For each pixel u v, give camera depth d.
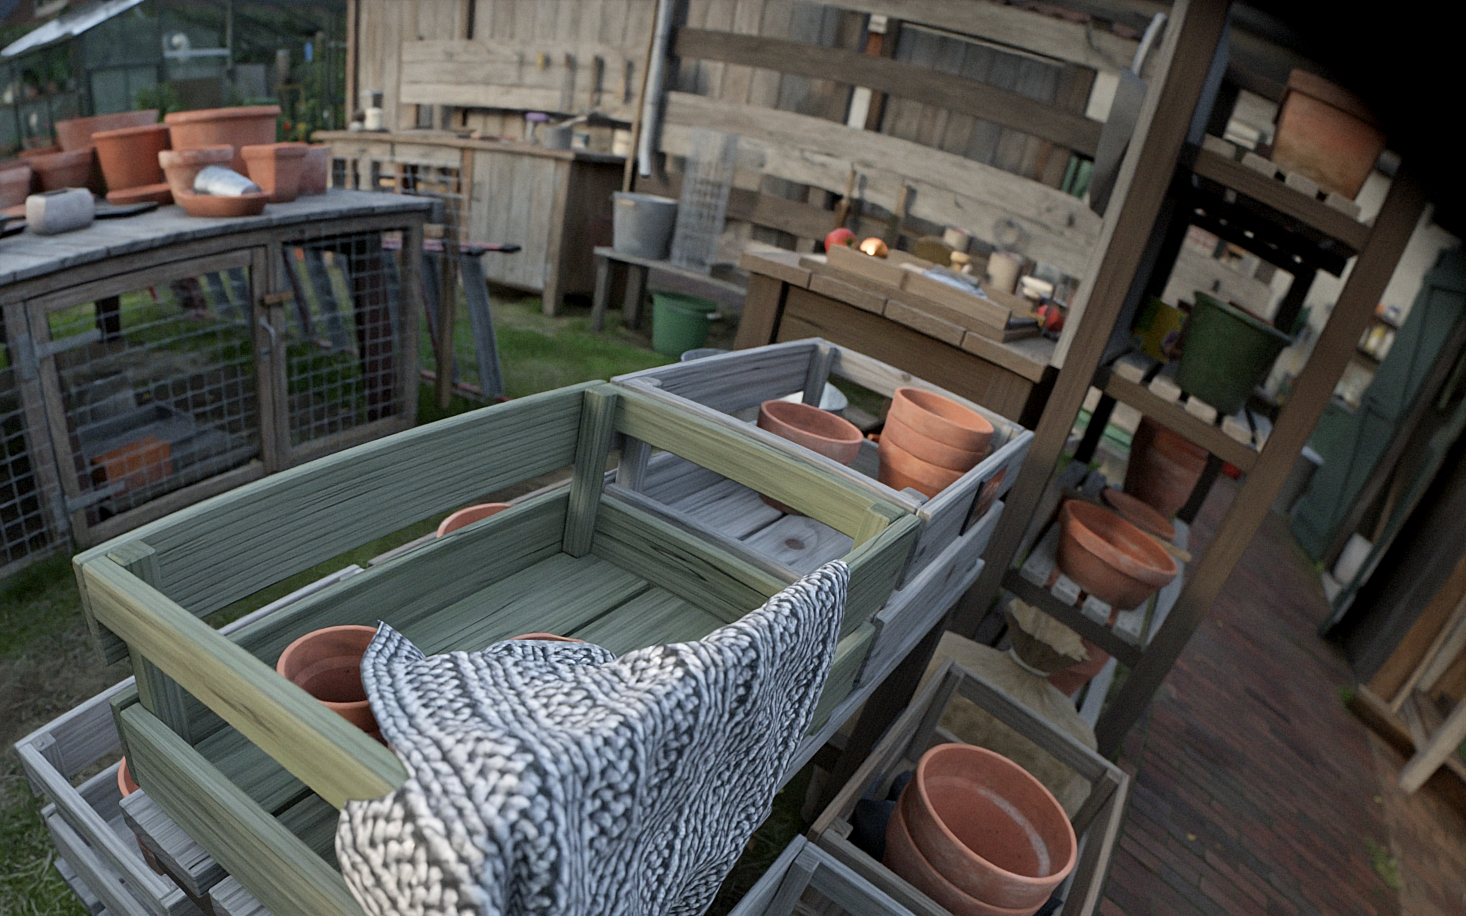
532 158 2.891
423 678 0.343
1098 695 1.524
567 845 0.283
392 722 0.312
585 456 0.595
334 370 2.642
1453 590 1.629
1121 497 1.264
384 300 2.076
